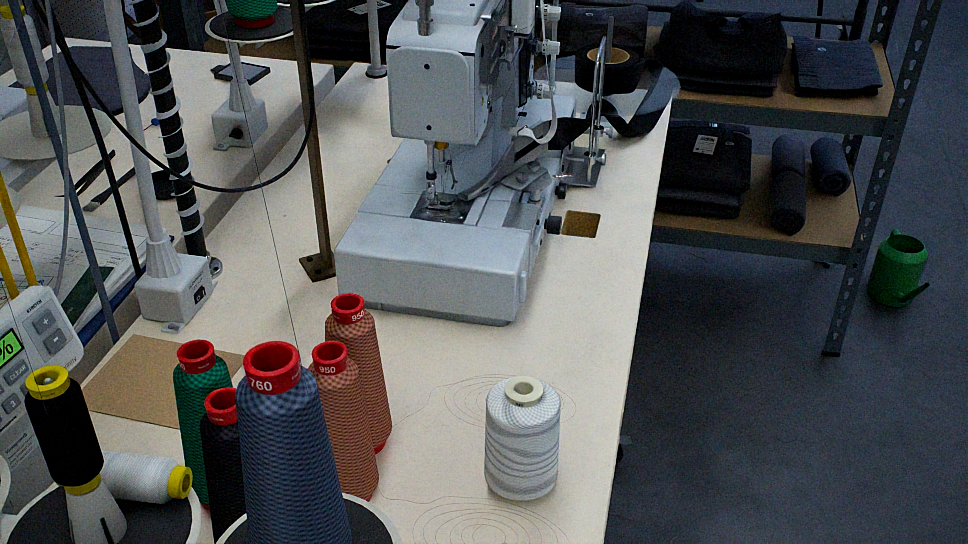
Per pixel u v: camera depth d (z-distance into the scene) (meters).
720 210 2.122
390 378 1.000
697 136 2.255
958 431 2.015
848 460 1.945
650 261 2.519
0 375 0.772
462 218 1.102
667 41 1.921
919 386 2.127
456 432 0.936
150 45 0.981
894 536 1.791
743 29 2.106
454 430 0.938
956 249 2.569
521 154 1.186
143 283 1.051
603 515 0.853
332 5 2.162
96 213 1.263
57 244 1.164
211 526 0.842
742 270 2.487
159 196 1.285
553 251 1.194
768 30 1.900
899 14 3.981
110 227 1.195
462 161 1.213
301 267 1.164
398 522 0.845
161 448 0.918
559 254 1.189
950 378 2.149
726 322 2.309
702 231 2.106
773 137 3.094
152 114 1.501
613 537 1.783
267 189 1.316
